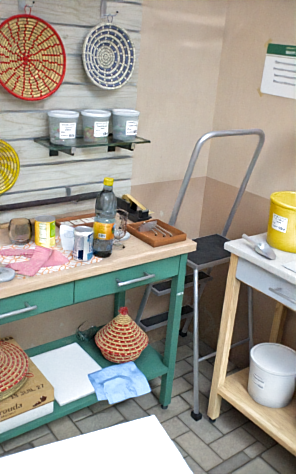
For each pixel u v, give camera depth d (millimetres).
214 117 2527
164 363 2248
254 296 2509
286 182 2236
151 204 2481
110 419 2245
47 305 1708
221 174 2551
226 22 2364
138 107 2237
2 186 1882
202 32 2312
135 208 2233
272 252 1880
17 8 1760
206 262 2167
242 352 2645
